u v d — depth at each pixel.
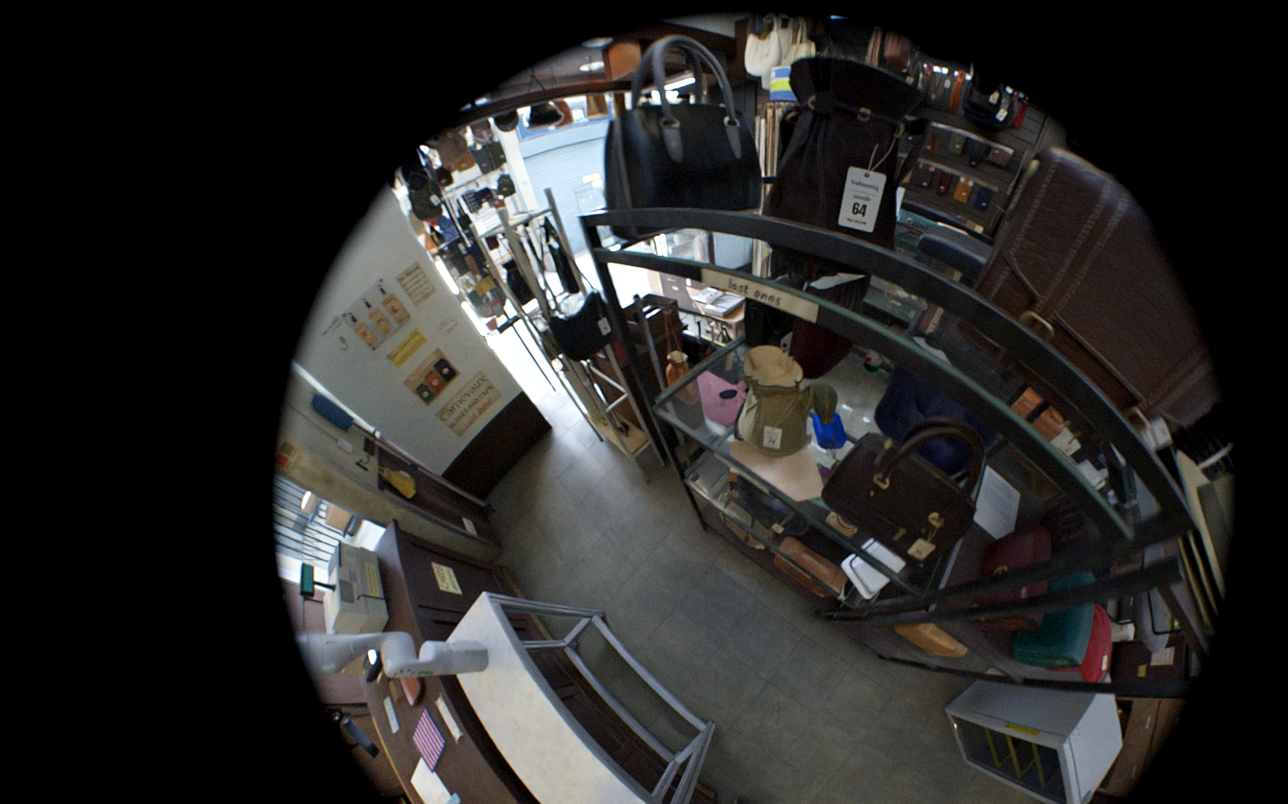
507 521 1.645
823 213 0.177
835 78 0.068
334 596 0.297
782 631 1.432
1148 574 0.116
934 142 0.707
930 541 0.431
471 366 1.154
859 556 0.554
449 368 1.011
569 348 0.747
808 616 1.468
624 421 1.624
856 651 1.379
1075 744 0.404
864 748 1.125
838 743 1.148
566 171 2.698
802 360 0.681
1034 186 0.064
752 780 1.055
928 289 0.147
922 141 0.098
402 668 0.264
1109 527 0.137
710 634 1.417
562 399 2.154
